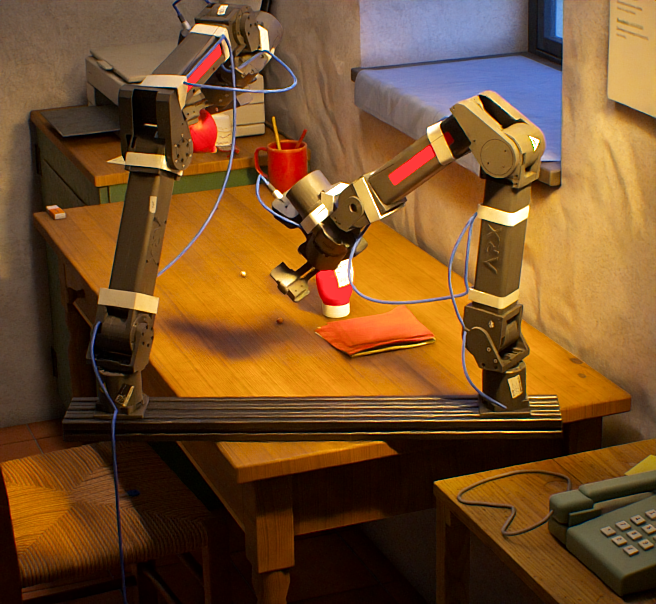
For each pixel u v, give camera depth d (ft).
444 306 9.619
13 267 13.949
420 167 7.813
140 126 8.105
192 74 8.138
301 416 8.013
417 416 7.986
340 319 9.471
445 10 11.329
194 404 8.170
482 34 11.474
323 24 11.732
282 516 8.051
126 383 7.995
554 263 9.068
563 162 8.816
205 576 9.401
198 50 8.205
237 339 9.229
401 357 8.926
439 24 11.345
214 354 9.035
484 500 7.589
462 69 11.131
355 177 11.587
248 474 7.780
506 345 7.916
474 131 7.536
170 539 9.183
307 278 8.508
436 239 10.463
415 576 11.608
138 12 13.664
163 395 9.341
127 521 9.326
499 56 11.489
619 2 7.998
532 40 11.543
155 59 12.797
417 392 8.490
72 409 8.160
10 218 13.815
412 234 10.805
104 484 9.748
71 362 11.673
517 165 7.495
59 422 14.409
